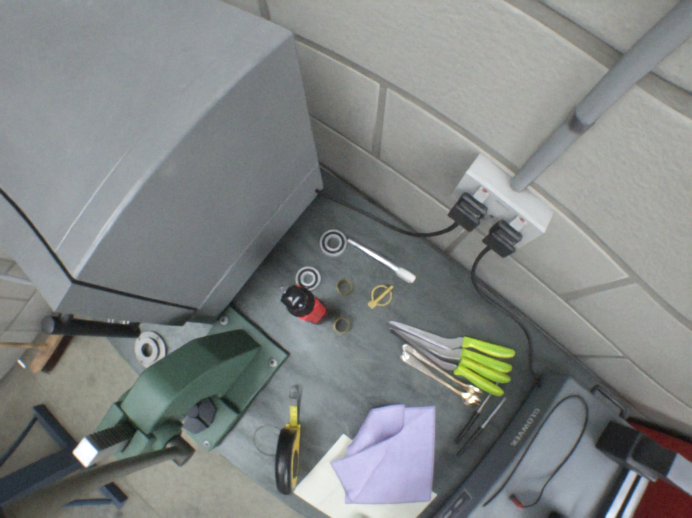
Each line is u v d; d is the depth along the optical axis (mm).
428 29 289
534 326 756
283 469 522
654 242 293
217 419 617
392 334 687
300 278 696
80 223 277
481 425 642
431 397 661
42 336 1526
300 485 626
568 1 182
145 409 385
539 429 528
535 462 518
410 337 681
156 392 390
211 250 487
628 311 424
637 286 368
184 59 312
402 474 628
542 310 654
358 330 689
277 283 709
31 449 1406
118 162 289
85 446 309
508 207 398
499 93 304
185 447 405
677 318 352
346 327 691
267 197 536
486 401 651
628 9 167
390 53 354
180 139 295
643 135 219
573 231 393
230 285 630
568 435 525
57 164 292
